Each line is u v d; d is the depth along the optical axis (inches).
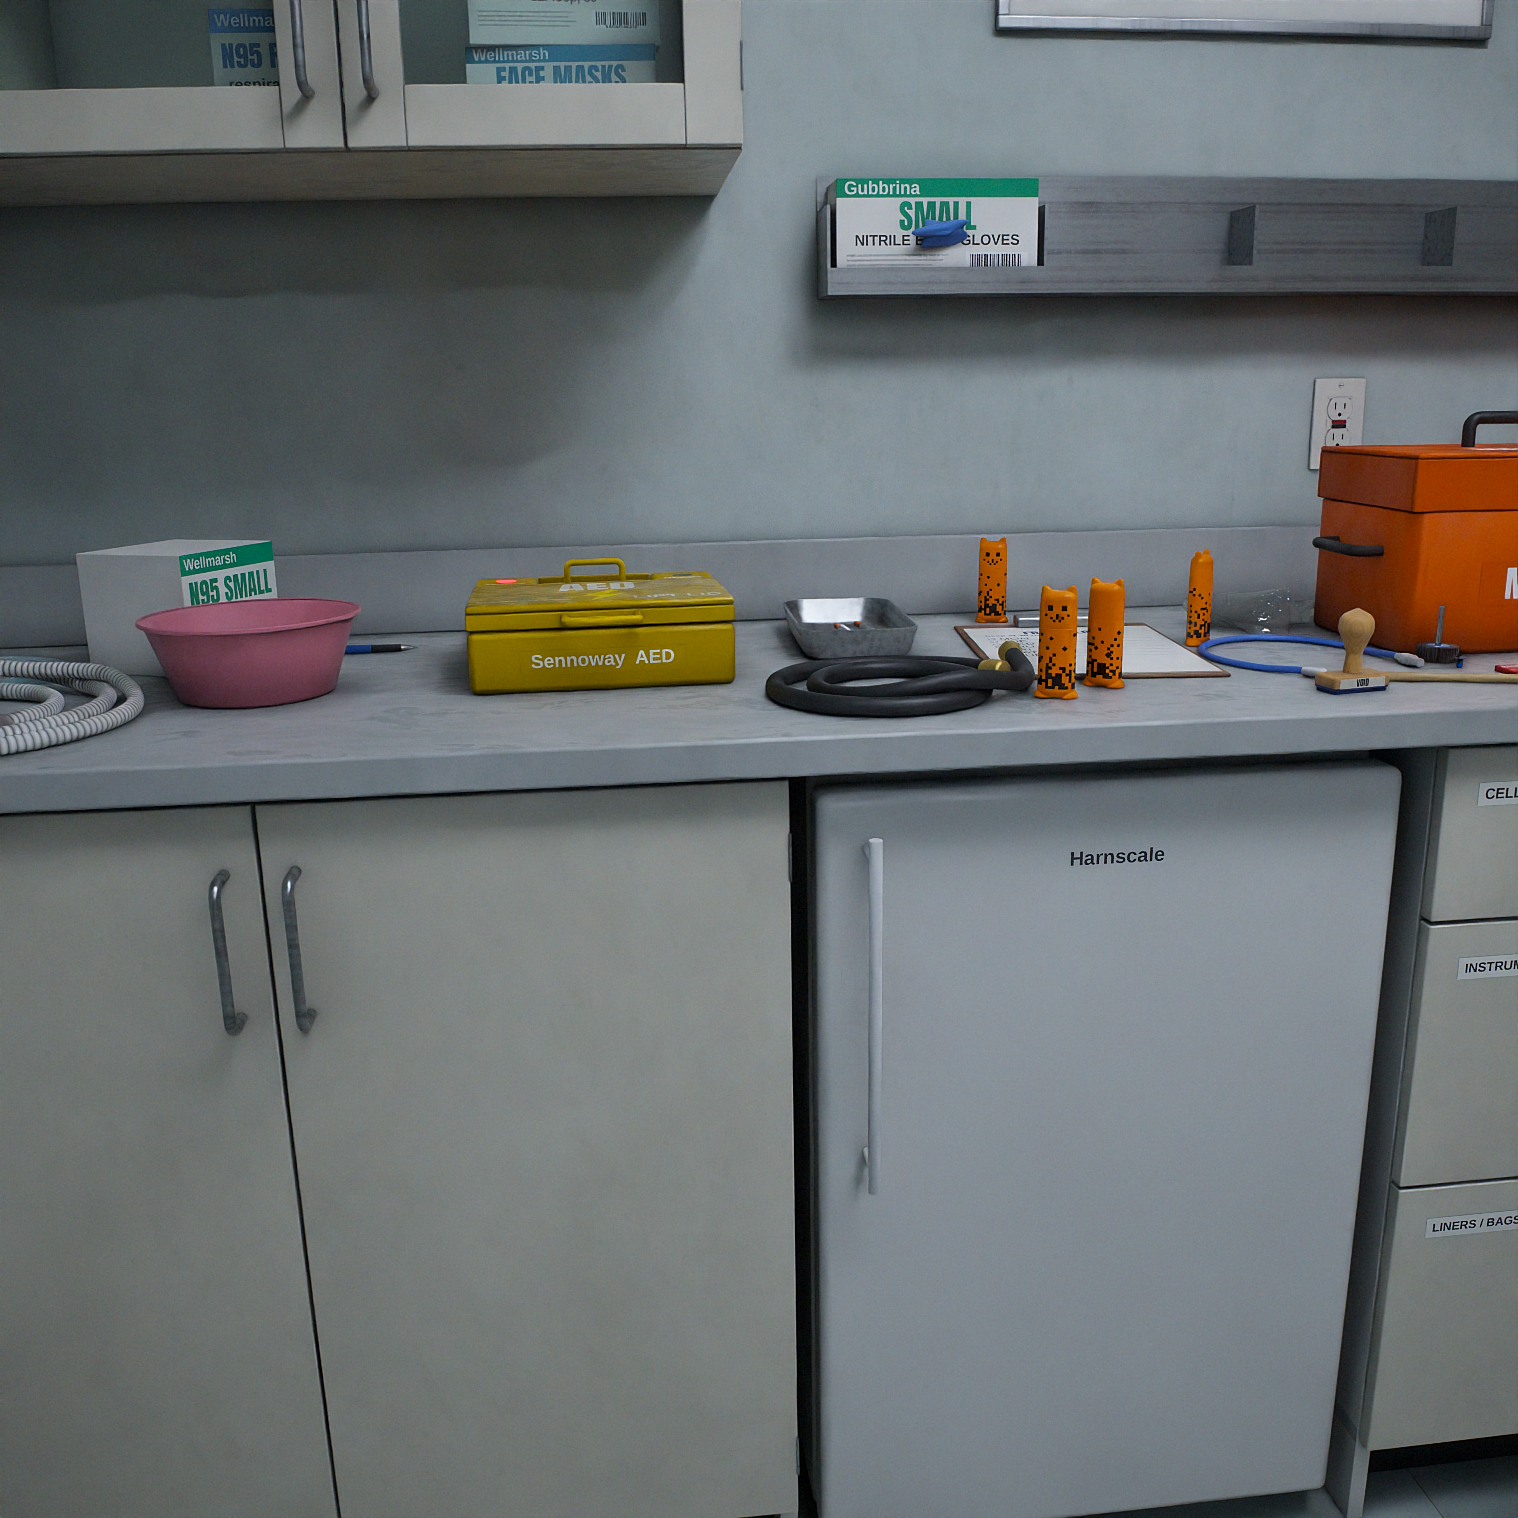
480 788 45.20
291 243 63.74
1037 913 50.05
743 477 68.50
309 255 63.94
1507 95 67.72
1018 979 50.61
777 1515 56.65
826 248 63.56
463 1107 48.78
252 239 63.52
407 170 55.85
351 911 46.61
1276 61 66.23
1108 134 66.28
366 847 46.13
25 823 44.76
